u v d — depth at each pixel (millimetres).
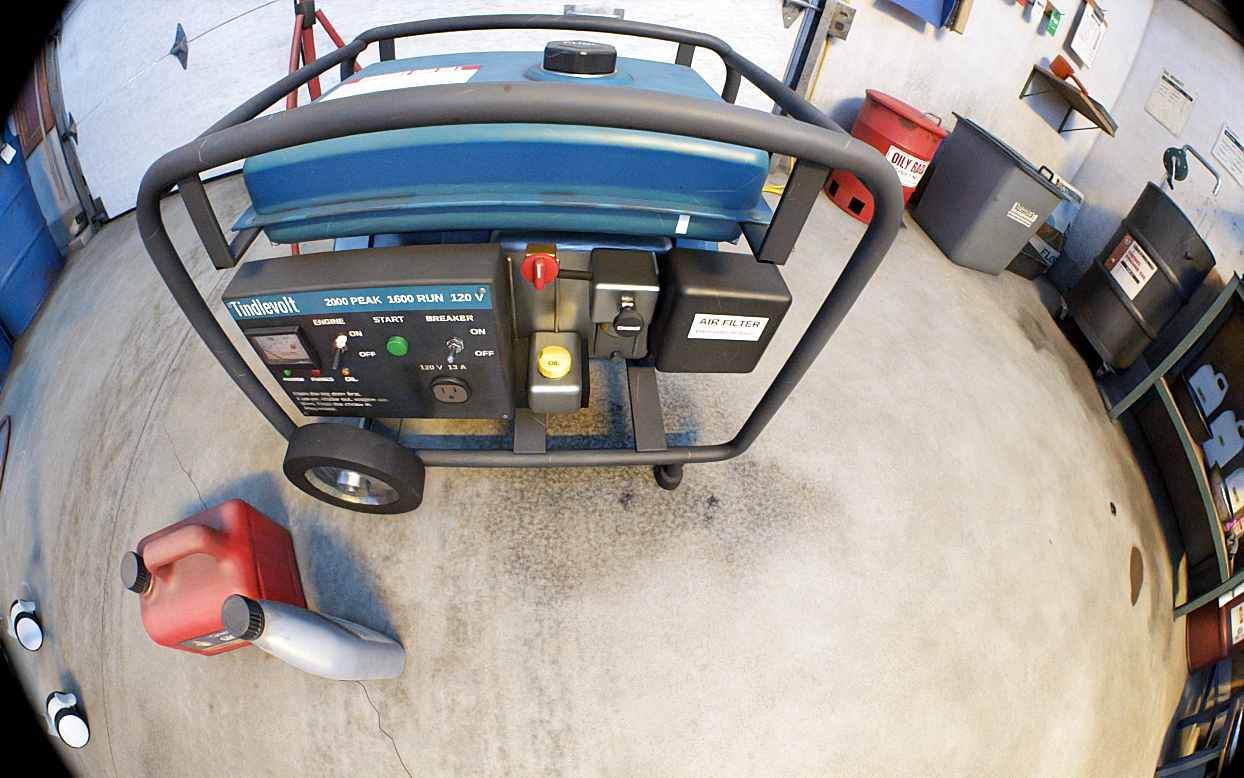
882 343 867
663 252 418
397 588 430
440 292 288
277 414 349
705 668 442
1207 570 478
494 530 503
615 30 422
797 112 315
